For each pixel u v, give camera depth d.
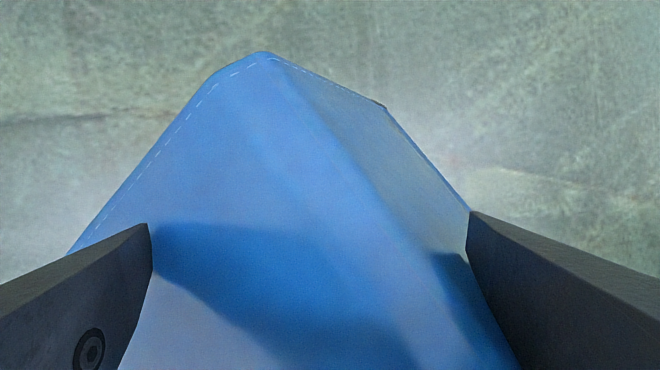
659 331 0.052
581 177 0.236
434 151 0.225
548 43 0.229
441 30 0.221
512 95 0.228
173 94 0.206
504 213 0.232
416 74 0.221
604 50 0.233
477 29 0.223
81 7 0.198
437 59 0.222
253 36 0.209
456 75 0.223
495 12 0.224
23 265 0.202
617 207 0.241
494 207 0.231
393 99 0.220
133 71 0.203
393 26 0.217
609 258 0.242
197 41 0.206
